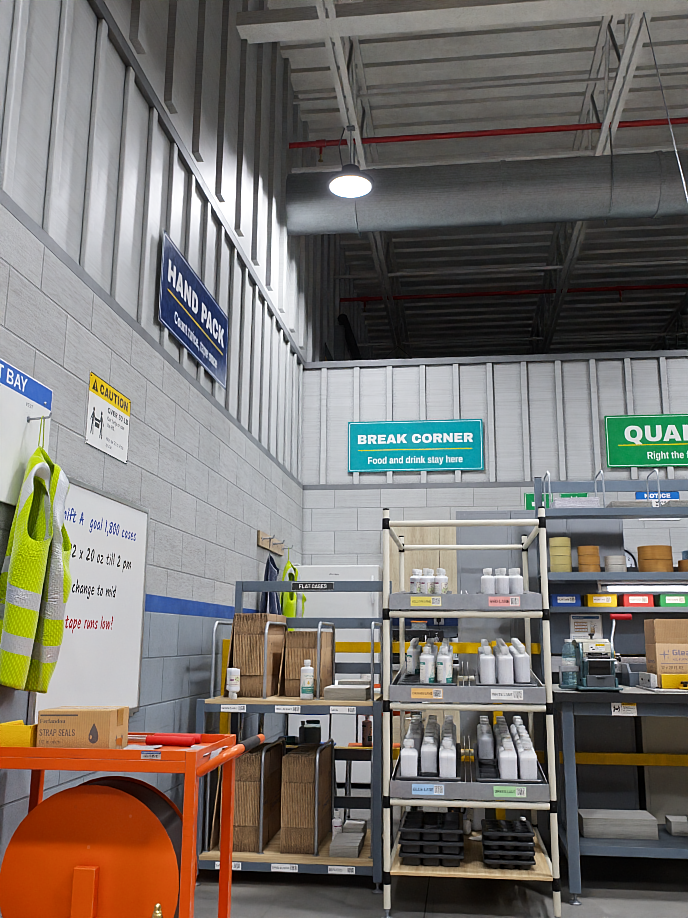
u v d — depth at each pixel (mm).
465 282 11824
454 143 8440
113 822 2297
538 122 8089
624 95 6359
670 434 7481
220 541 5044
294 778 4094
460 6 5487
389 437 7780
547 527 4925
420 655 4104
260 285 6222
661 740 4624
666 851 3813
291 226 7128
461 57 7238
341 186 6672
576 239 8765
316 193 6986
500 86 7438
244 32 5723
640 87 7633
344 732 6645
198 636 4585
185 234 4596
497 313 12941
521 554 4912
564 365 7748
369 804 4576
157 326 4134
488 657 3660
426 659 3687
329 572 6910
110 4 3557
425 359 7886
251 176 6009
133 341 3739
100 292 3400
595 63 7165
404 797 3567
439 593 3745
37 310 2882
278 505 6697
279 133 7023
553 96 7718
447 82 7541
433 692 3638
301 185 7016
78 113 3301
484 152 8666
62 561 2639
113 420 3498
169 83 4211
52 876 2288
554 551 4547
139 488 3775
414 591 4028
